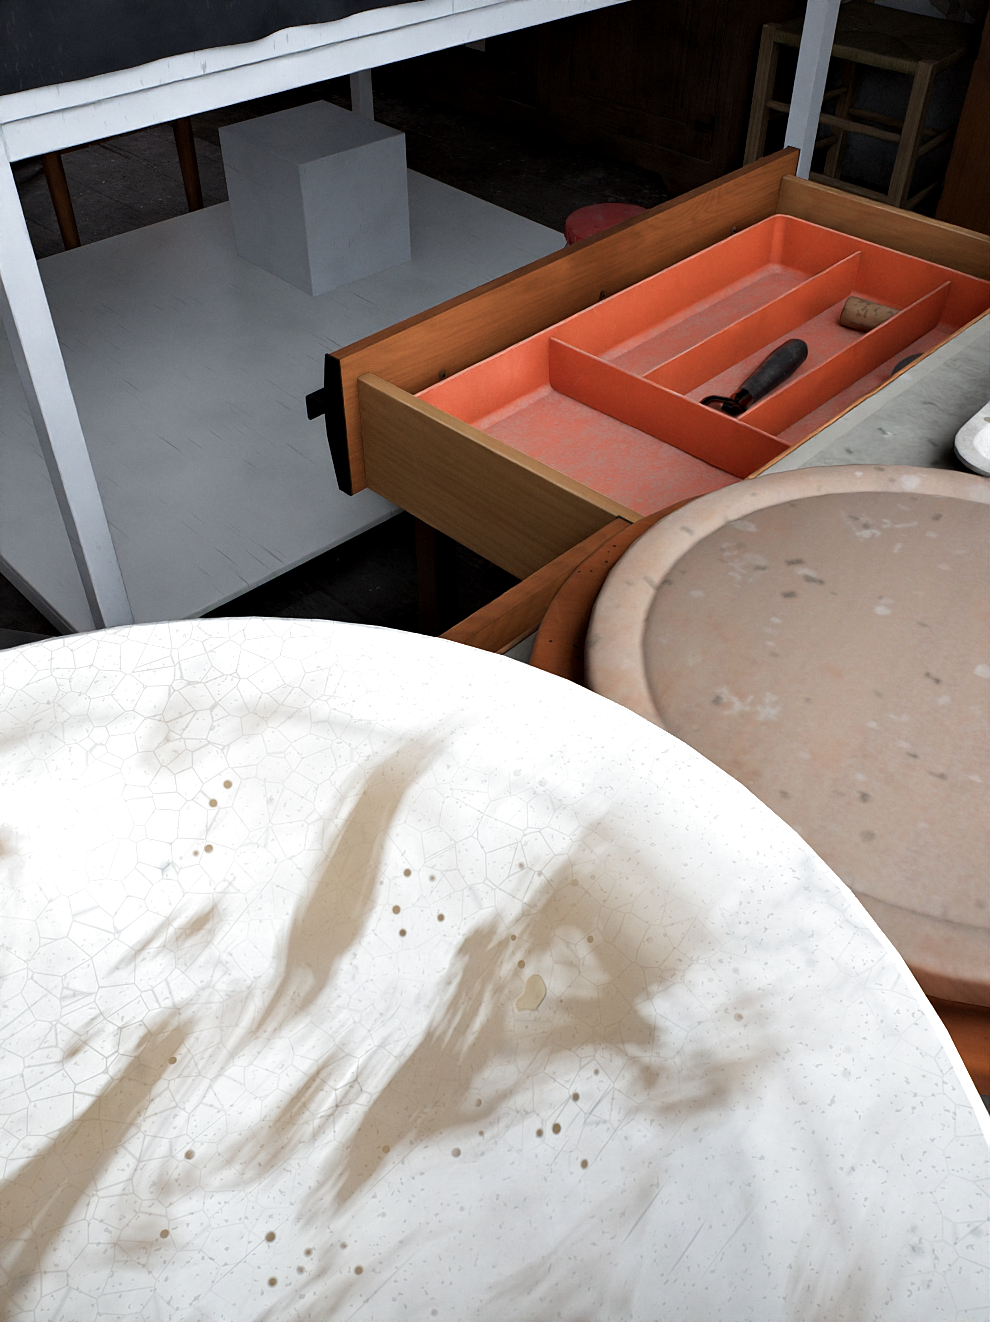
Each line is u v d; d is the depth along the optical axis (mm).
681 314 973
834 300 988
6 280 1055
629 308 919
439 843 260
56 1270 217
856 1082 207
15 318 1078
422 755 269
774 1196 197
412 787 265
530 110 3226
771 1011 220
